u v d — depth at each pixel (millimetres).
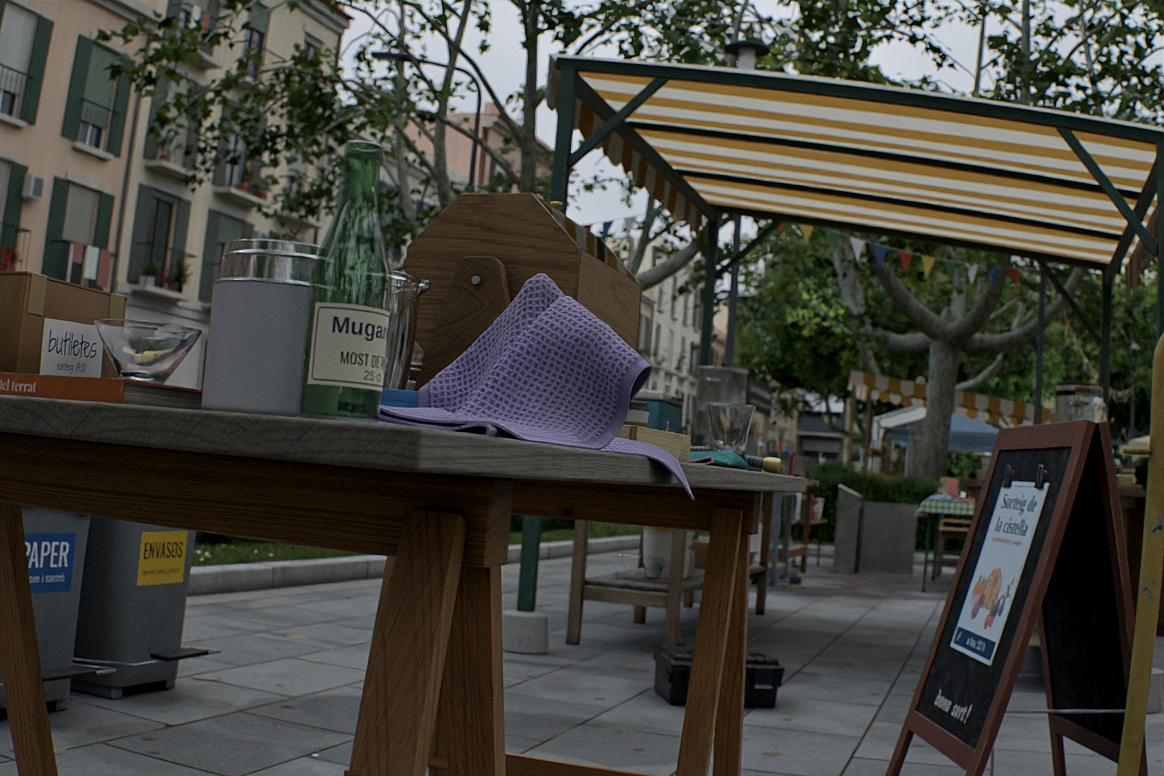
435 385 1195
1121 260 6088
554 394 1127
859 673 4917
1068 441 2544
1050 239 6528
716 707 1825
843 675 4842
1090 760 3292
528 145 13641
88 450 1063
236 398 873
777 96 5028
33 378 913
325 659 4292
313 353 823
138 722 2971
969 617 2805
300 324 883
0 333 1088
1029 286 15711
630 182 17921
